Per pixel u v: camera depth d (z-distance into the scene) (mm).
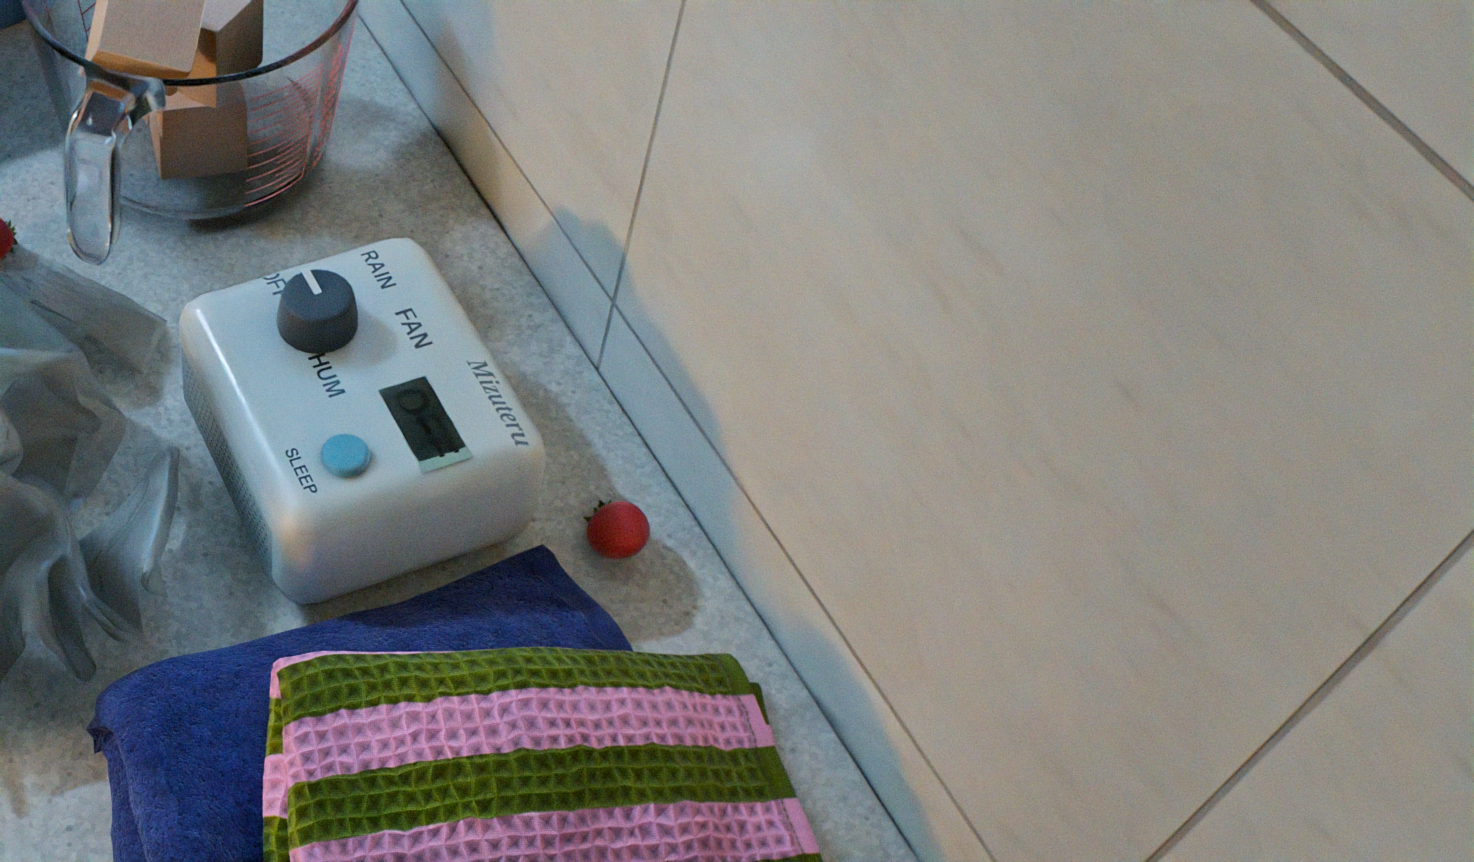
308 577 651
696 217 623
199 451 729
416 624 643
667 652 660
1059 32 420
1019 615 509
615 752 598
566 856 582
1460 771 367
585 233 716
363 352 671
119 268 793
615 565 684
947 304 497
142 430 737
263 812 594
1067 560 479
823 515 602
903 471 546
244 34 763
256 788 602
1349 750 397
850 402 563
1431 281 339
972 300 486
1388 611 374
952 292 493
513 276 776
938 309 502
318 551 637
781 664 654
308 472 639
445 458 639
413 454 641
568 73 686
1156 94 395
